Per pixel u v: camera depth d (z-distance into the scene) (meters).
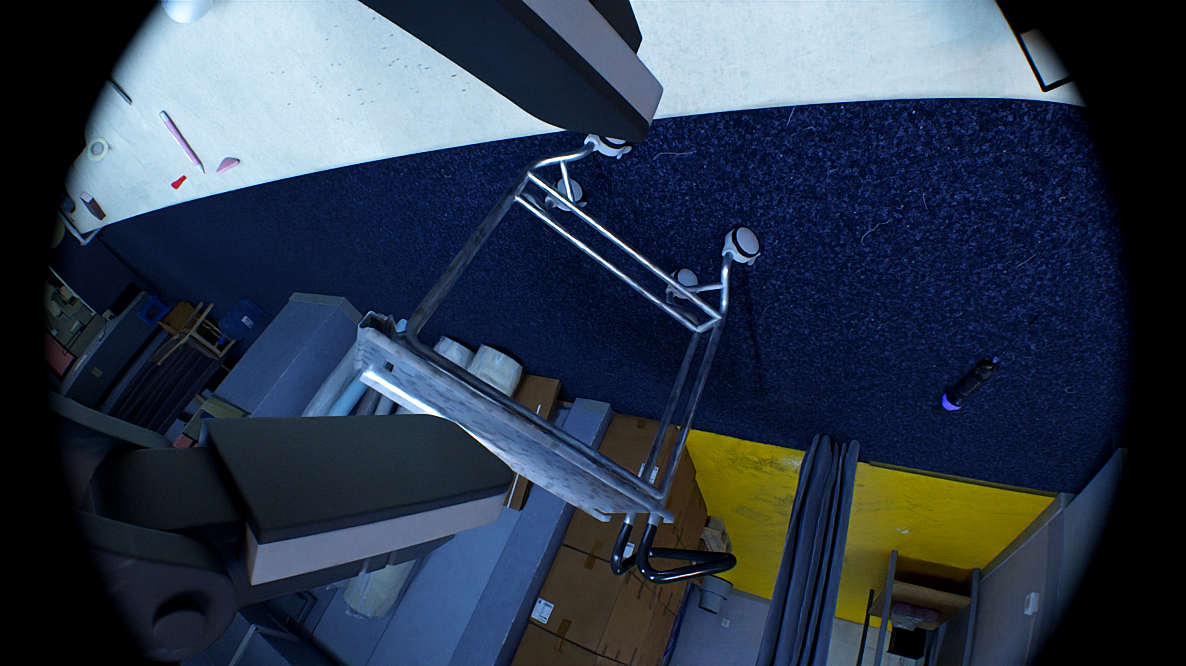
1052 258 1.109
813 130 1.152
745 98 0.361
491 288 2.402
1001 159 0.994
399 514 0.054
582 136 1.453
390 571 2.517
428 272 2.531
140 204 1.129
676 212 1.546
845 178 1.217
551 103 0.063
